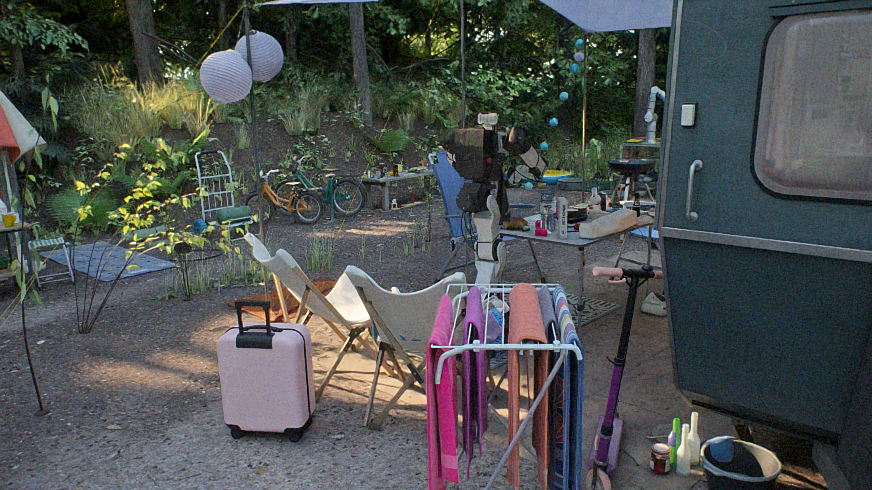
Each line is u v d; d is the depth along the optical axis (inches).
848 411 83.23
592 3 201.20
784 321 84.61
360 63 466.35
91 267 259.70
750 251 82.89
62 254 283.42
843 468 84.28
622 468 113.69
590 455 111.02
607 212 199.43
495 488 109.11
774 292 83.53
